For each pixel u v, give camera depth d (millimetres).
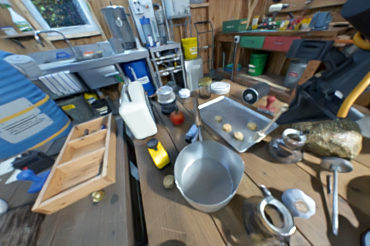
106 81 1432
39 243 264
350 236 204
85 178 366
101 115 1667
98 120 557
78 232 272
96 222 283
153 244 222
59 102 1457
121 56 1328
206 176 304
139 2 1488
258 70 2082
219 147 294
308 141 315
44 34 1362
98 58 1255
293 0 1578
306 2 1474
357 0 129
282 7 1465
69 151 436
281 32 1340
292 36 1277
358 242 198
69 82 1198
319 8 1467
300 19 1575
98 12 1514
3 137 639
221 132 422
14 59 733
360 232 206
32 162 387
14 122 657
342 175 278
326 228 214
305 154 328
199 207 212
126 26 1436
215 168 317
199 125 335
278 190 268
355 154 269
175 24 1983
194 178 303
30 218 276
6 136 645
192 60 1775
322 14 1005
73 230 276
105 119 570
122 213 291
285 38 1337
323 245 199
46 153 466
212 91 657
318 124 314
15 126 660
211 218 244
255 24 1990
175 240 223
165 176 322
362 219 218
